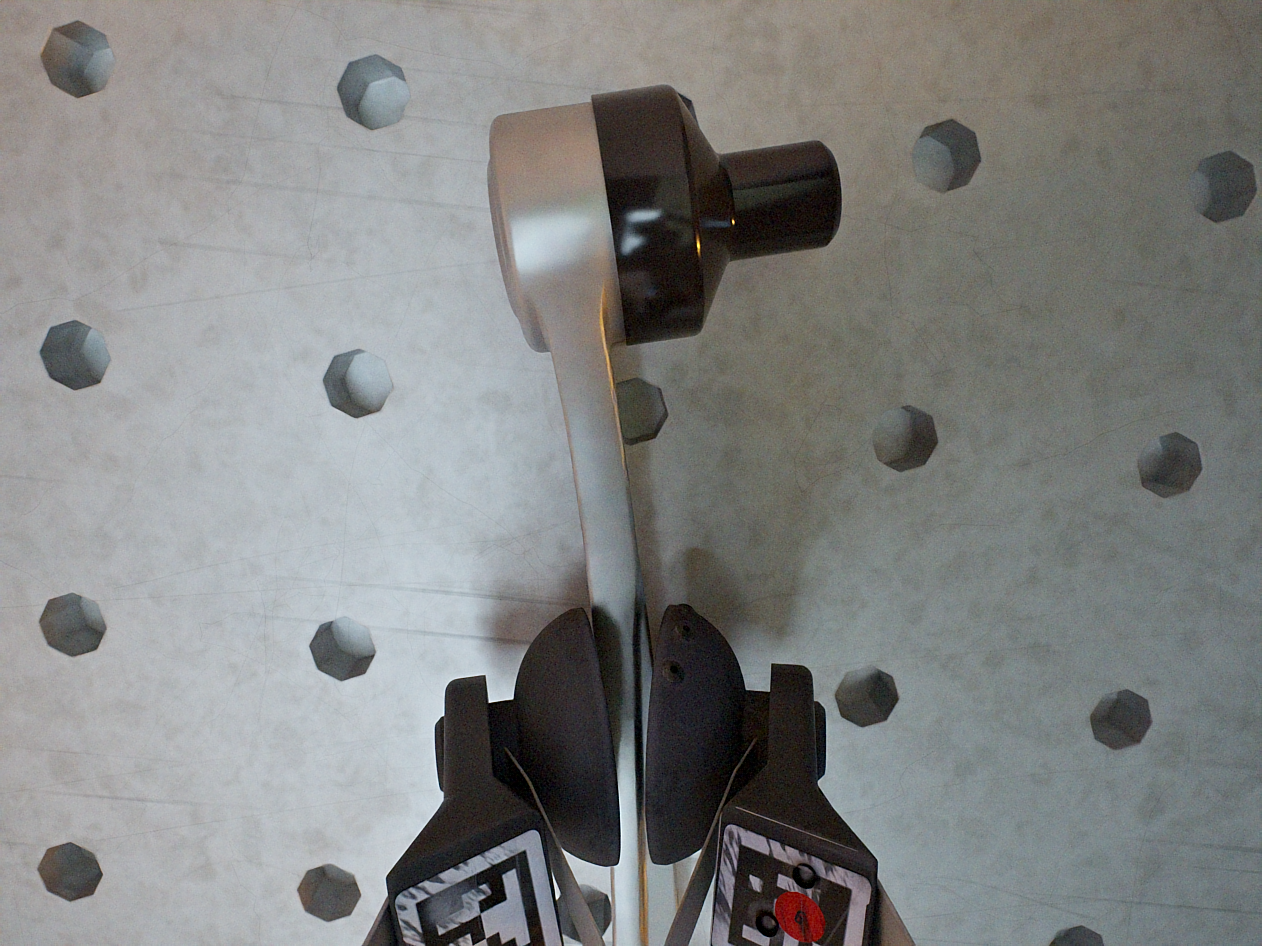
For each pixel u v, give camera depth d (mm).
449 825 100
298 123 147
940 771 166
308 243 150
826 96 148
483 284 151
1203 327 155
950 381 155
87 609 171
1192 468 161
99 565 157
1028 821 168
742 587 160
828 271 152
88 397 153
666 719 116
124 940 168
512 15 145
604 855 120
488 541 158
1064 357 155
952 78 148
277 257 150
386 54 145
